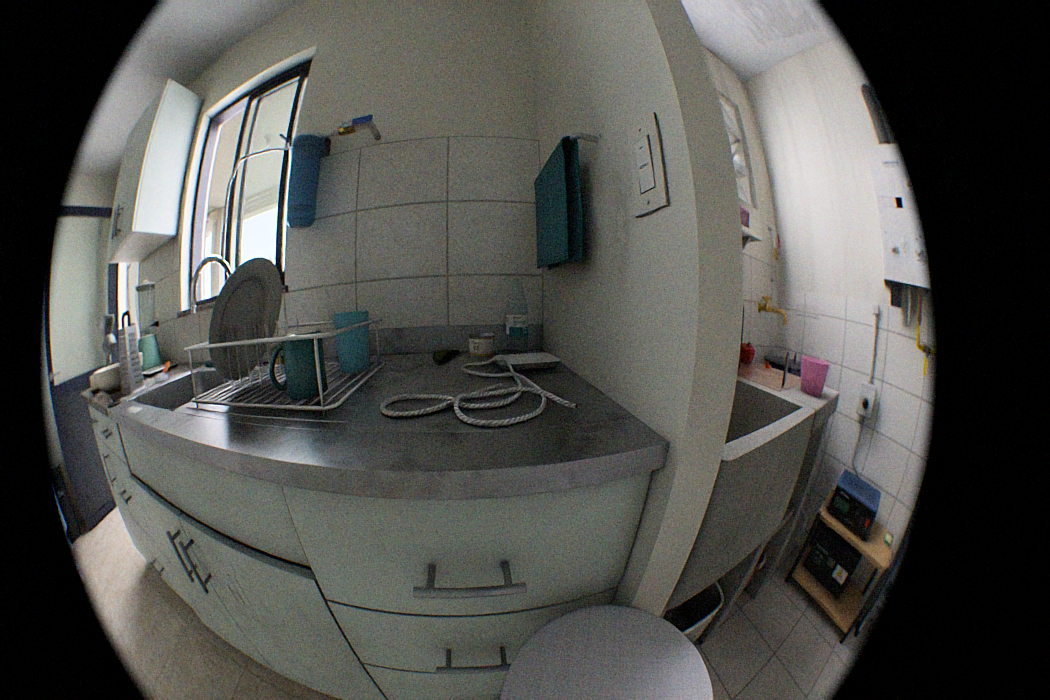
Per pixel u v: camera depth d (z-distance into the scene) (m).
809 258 0.640
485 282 0.803
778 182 0.739
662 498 0.273
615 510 0.301
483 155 0.734
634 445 0.274
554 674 0.209
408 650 0.329
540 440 0.304
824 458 0.539
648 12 0.157
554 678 0.204
